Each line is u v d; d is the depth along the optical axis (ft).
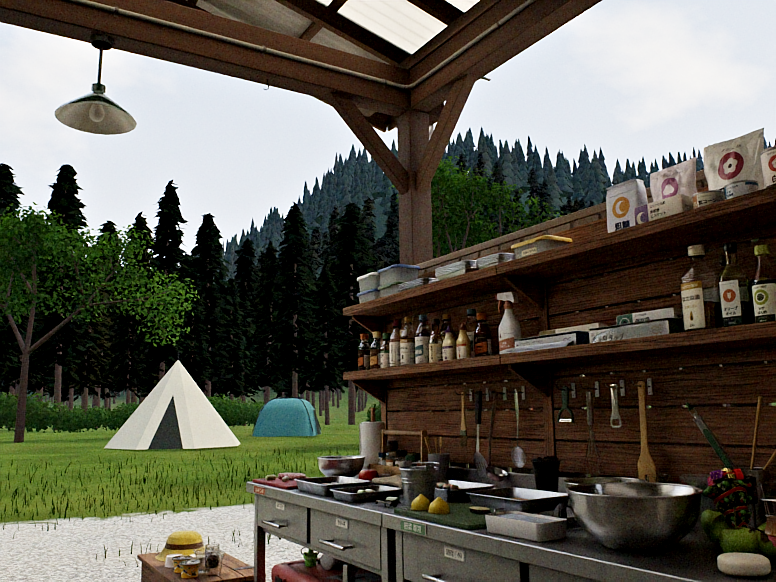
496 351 8.517
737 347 5.783
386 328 10.785
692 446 6.132
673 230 5.789
